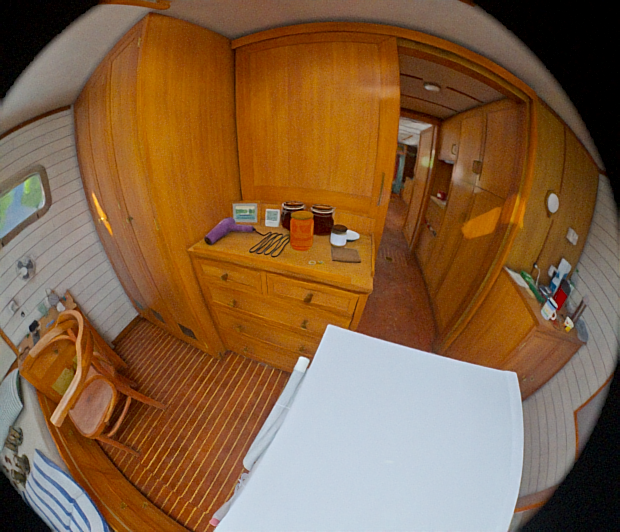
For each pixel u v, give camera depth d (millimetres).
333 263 710
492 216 754
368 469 208
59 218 657
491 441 160
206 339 1117
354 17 225
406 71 611
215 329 1193
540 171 262
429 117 1364
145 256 852
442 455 189
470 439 189
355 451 238
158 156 527
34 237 492
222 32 354
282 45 446
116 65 210
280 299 794
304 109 671
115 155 517
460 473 142
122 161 527
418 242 2377
